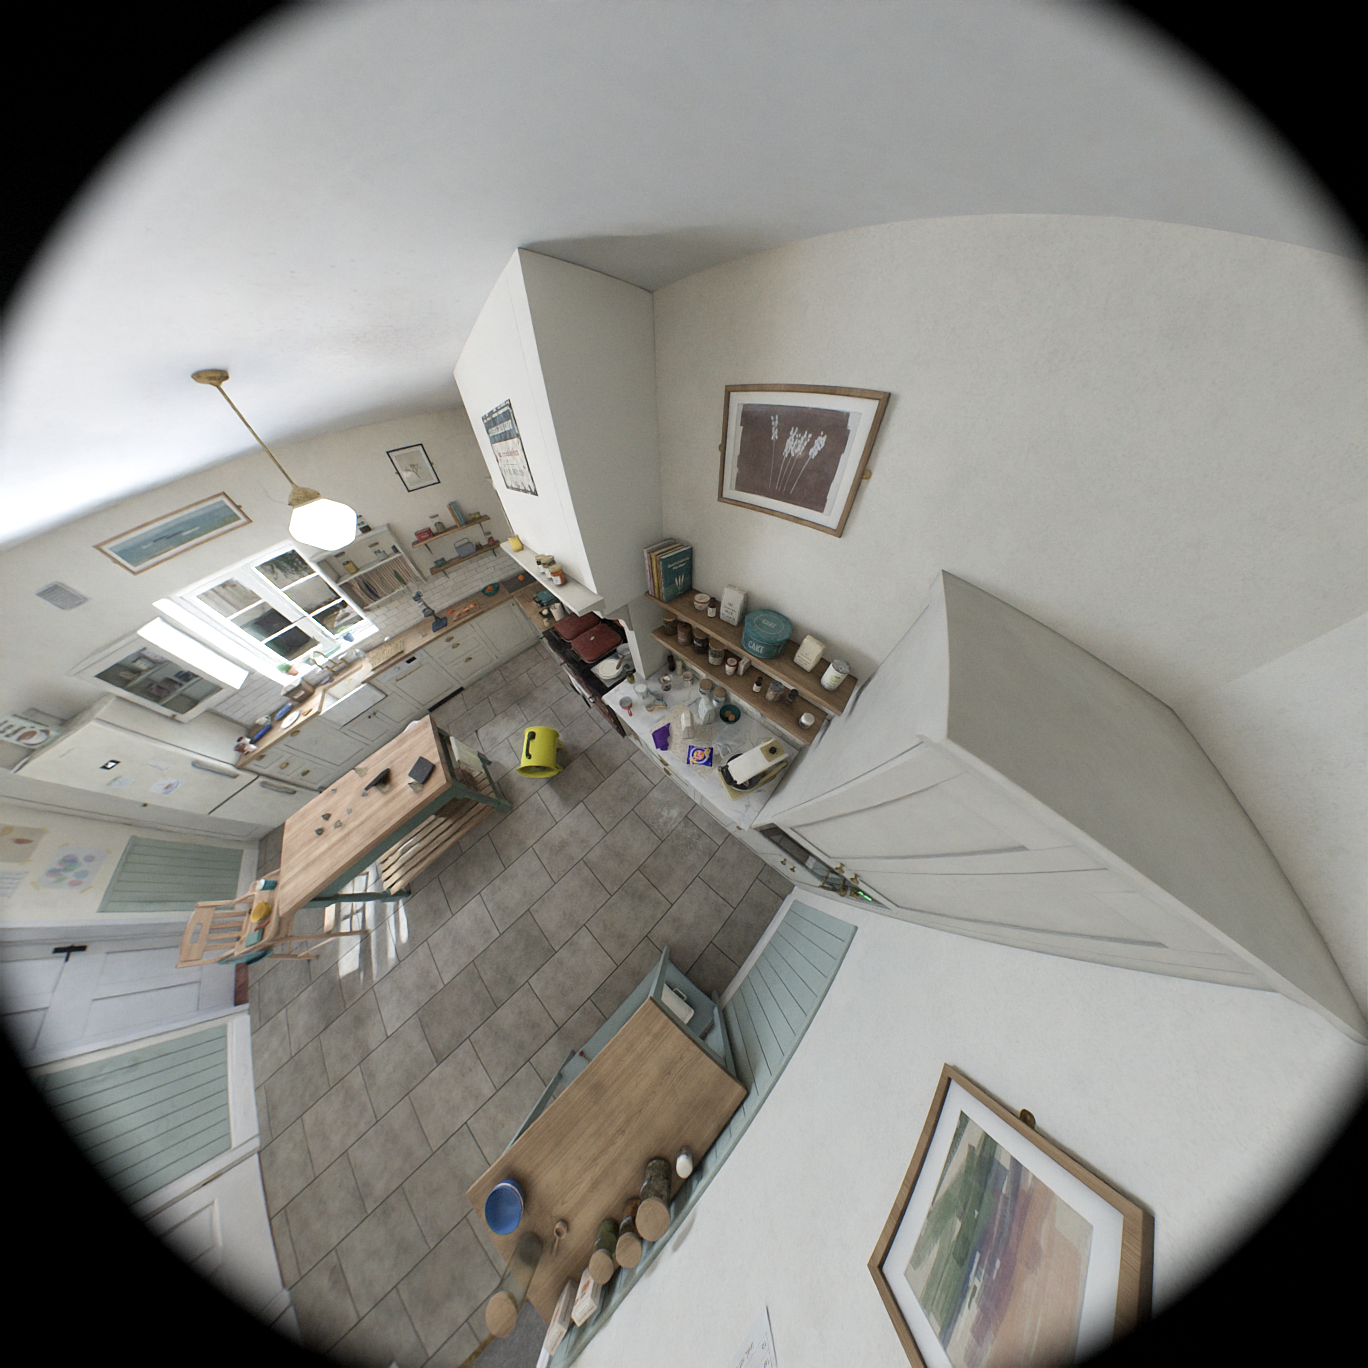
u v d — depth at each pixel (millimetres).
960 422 334
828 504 638
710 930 1438
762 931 1435
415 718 2271
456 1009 864
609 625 2213
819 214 193
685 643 1409
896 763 327
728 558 1032
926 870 405
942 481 424
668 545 1130
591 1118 383
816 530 718
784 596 959
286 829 755
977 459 352
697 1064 540
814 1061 455
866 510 584
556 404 540
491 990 995
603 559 1020
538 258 276
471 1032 800
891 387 372
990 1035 226
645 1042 584
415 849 1356
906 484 481
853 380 407
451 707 2499
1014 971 281
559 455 647
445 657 2288
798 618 975
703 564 1152
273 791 1109
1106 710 232
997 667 283
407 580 1913
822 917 1079
